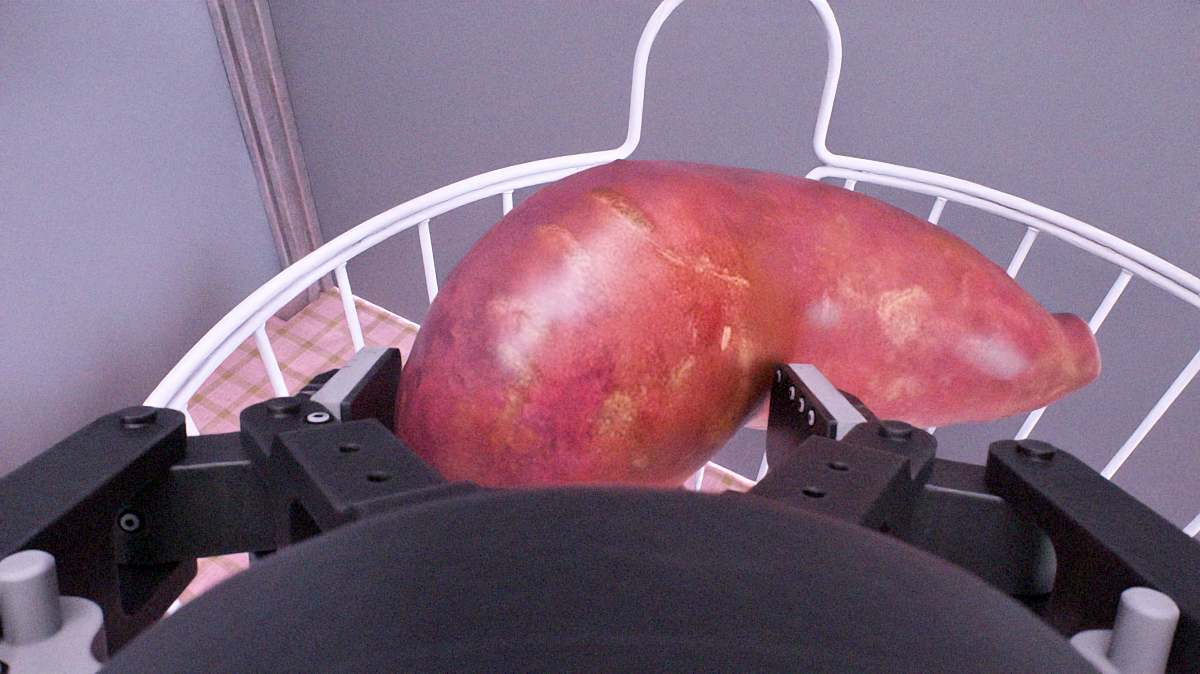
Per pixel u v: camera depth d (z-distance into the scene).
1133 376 0.415
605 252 0.139
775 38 0.408
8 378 0.546
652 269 0.139
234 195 0.660
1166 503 0.448
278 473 0.099
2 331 0.530
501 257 0.142
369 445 0.095
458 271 0.148
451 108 0.552
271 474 0.102
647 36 0.318
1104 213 0.376
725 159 0.465
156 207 0.600
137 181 0.578
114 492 0.096
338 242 0.288
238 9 0.563
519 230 0.147
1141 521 0.096
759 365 0.154
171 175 0.601
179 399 0.239
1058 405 0.448
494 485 0.138
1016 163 0.383
